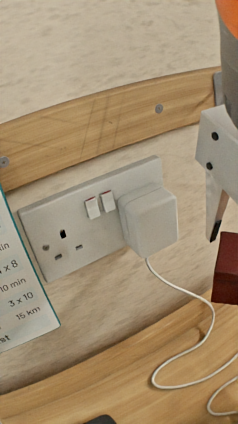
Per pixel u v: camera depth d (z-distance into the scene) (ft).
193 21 0.859
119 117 0.836
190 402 1.018
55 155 0.795
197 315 1.284
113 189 0.969
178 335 1.286
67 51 0.735
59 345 1.220
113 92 0.796
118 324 1.344
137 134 0.889
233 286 0.867
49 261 0.968
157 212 0.945
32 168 0.779
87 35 0.738
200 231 1.331
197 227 1.309
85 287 1.140
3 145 0.713
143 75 0.875
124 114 0.839
